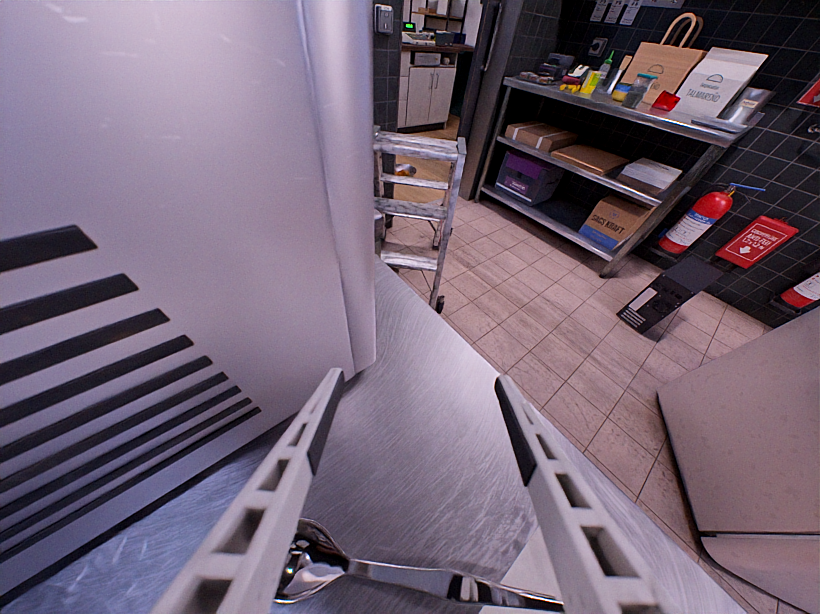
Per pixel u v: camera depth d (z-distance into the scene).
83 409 0.092
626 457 1.046
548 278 1.764
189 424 0.131
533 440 0.072
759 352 0.868
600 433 1.101
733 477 0.825
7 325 0.065
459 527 0.169
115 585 0.139
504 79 1.734
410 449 0.198
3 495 0.093
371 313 0.171
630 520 0.179
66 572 0.140
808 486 0.663
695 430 0.988
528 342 1.389
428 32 3.317
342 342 0.172
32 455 0.090
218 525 0.051
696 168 1.255
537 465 0.066
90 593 0.136
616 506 0.184
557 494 0.059
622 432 1.112
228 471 0.178
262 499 0.056
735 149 1.464
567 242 2.091
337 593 0.145
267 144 0.076
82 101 0.051
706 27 1.366
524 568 0.159
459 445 0.202
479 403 0.226
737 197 1.532
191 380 0.114
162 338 0.094
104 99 0.053
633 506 0.185
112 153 0.058
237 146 0.072
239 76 0.063
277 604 0.140
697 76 1.362
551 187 2.090
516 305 1.566
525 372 1.267
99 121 0.054
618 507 0.184
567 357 1.347
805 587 0.671
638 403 1.209
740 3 1.259
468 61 3.941
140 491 0.140
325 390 0.088
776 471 0.732
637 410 1.185
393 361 0.246
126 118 0.056
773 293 1.564
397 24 1.175
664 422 1.158
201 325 0.100
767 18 1.221
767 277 1.568
